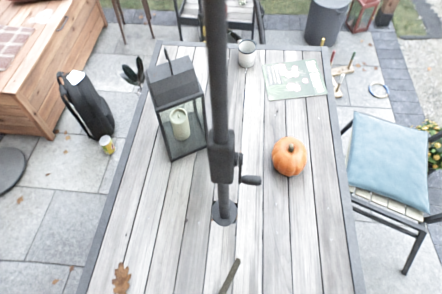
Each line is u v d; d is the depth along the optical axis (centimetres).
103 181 190.8
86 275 89.0
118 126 214.4
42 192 188.8
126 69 199.7
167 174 105.9
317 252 89.3
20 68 183.7
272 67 131.8
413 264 156.3
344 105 214.6
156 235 94.9
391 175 126.8
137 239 93.9
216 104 54.4
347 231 92.2
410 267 155.6
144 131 116.8
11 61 186.6
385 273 154.4
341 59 239.9
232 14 239.3
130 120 216.9
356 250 89.1
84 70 247.8
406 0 272.7
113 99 228.8
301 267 87.2
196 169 106.4
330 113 117.0
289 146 97.5
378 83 222.8
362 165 130.6
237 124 116.4
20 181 193.9
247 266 88.0
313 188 101.2
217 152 64.7
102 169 195.6
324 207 96.6
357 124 144.4
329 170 103.6
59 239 172.0
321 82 125.4
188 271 88.1
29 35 199.1
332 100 120.5
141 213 98.5
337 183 100.9
